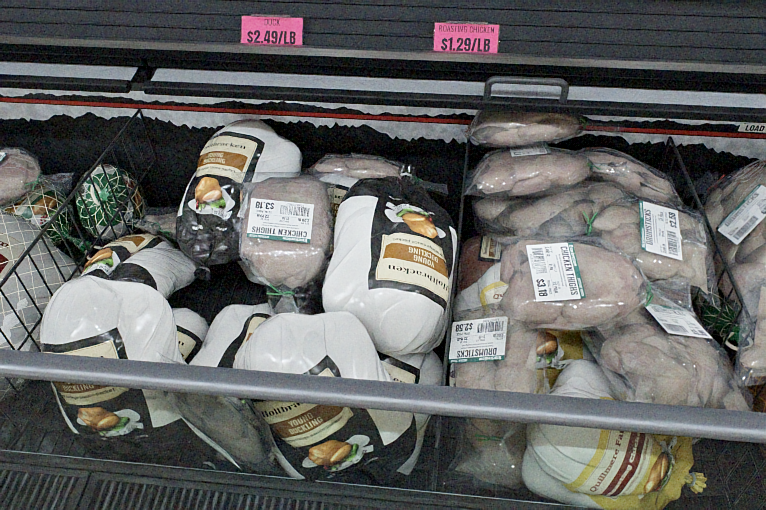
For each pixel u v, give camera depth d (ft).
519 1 3.555
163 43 3.715
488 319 3.316
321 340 3.065
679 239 3.439
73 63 4.005
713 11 3.469
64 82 3.812
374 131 4.409
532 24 3.554
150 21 3.756
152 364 2.583
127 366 2.577
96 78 3.827
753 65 3.432
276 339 3.031
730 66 3.447
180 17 3.738
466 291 3.761
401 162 4.564
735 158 4.251
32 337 3.887
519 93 3.676
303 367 2.987
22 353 2.631
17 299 3.934
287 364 2.987
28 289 3.994
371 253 3.359
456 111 4.229
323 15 3.661
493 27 3.564
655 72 3.521
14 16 3.828
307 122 4.417
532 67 3.578
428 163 4.544
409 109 4.256
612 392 3.145
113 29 3.781
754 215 3.612
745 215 3.659
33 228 4.253
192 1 3.722
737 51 3.478
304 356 2.995
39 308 4.022
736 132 4.119
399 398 2.464
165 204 5.090
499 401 2.441
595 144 4.292
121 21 3.772
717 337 4.355
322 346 3.050
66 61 3.929
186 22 3.737
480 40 3.578
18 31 3.835
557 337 3.455
